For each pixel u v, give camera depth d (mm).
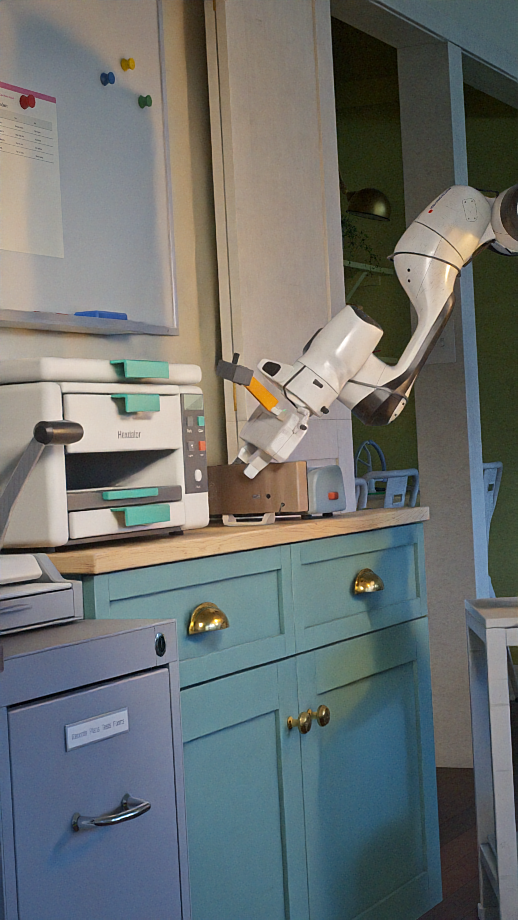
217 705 2563
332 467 3071
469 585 5105
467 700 5117
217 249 3618
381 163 6601
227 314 3612
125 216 3372
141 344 3428
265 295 3722
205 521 2677
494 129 6417
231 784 2609
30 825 1877
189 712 2485
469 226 2983
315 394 2870
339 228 4068
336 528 2955
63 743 1942
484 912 3218
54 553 2305
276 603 2775
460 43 5187
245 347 3608
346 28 6645
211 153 3735
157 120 3504
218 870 2560
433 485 5143
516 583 6427
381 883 3110
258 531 2688
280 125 3826
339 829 2956
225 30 3597
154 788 2118
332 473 3066
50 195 3134
